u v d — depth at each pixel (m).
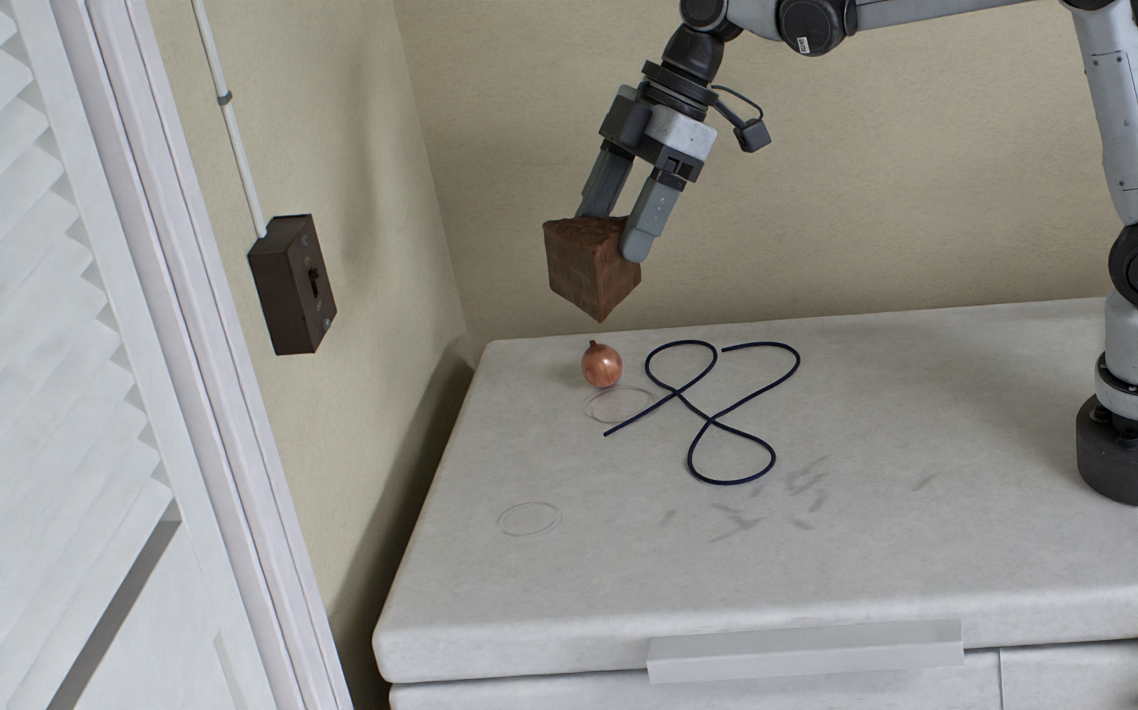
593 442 1.853
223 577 1.474
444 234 2.106
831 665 1.573
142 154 1.323
